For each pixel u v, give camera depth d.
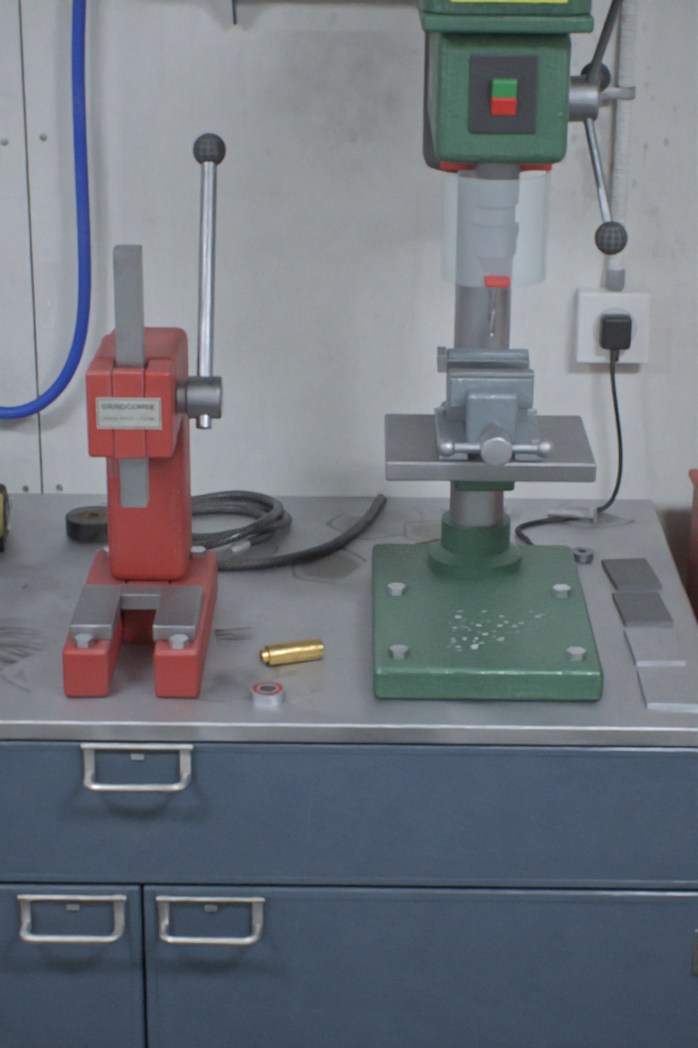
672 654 2.169
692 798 2.049
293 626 2.244
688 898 2.087
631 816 2.057
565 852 2.071
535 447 1.985
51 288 2.547
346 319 2.558
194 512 2.553
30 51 2.449
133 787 2.011
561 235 2.520
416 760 2.037
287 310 2.554
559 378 2.582
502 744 2.036
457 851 2.071
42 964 2.119
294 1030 2.144
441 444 1.984
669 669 2.134
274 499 2.534
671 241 2.522
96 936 2.071
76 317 2.517
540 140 1.948
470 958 2.114
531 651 2.099
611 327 2.497
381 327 2.561
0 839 2.070
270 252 2.530
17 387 2.591
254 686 2.077
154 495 2.181
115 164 2.494
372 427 2.606
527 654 2.092
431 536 2.501
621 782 2.044
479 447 1.985
